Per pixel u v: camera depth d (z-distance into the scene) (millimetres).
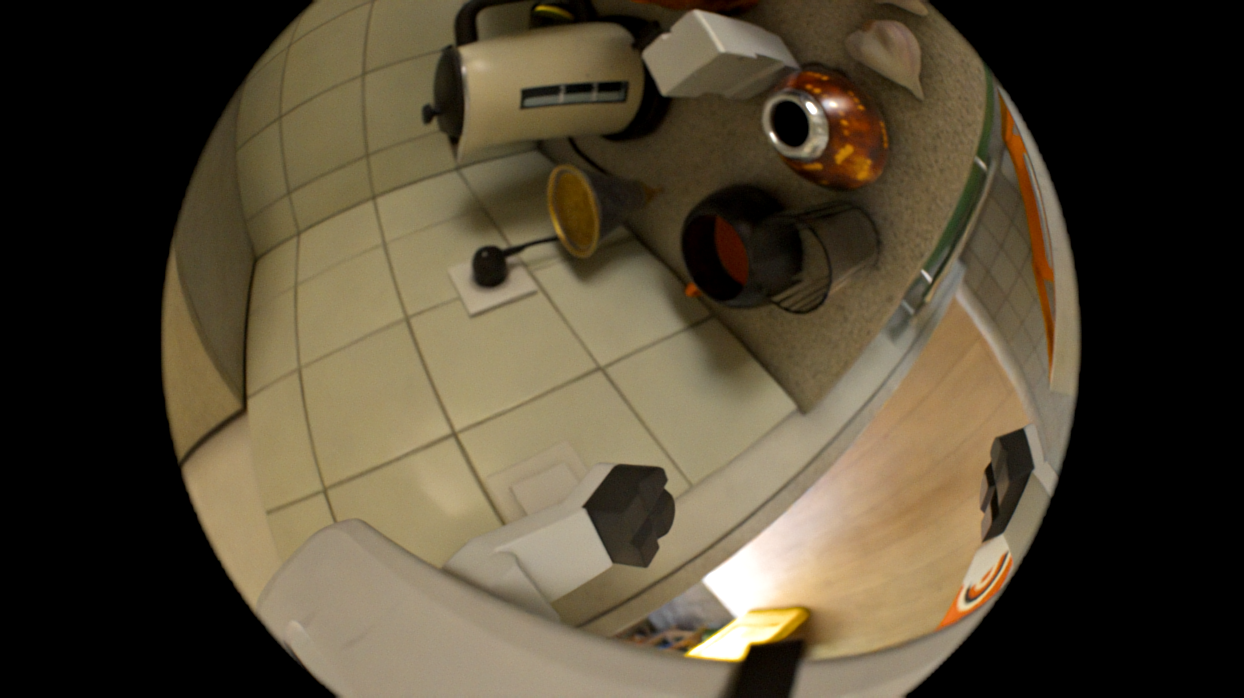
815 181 236
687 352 434
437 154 566
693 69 229
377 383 354
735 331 459
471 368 384
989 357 777
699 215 349
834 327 341
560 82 326
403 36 355
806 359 383
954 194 188
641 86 367
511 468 320
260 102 229
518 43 297
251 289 400
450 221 519
